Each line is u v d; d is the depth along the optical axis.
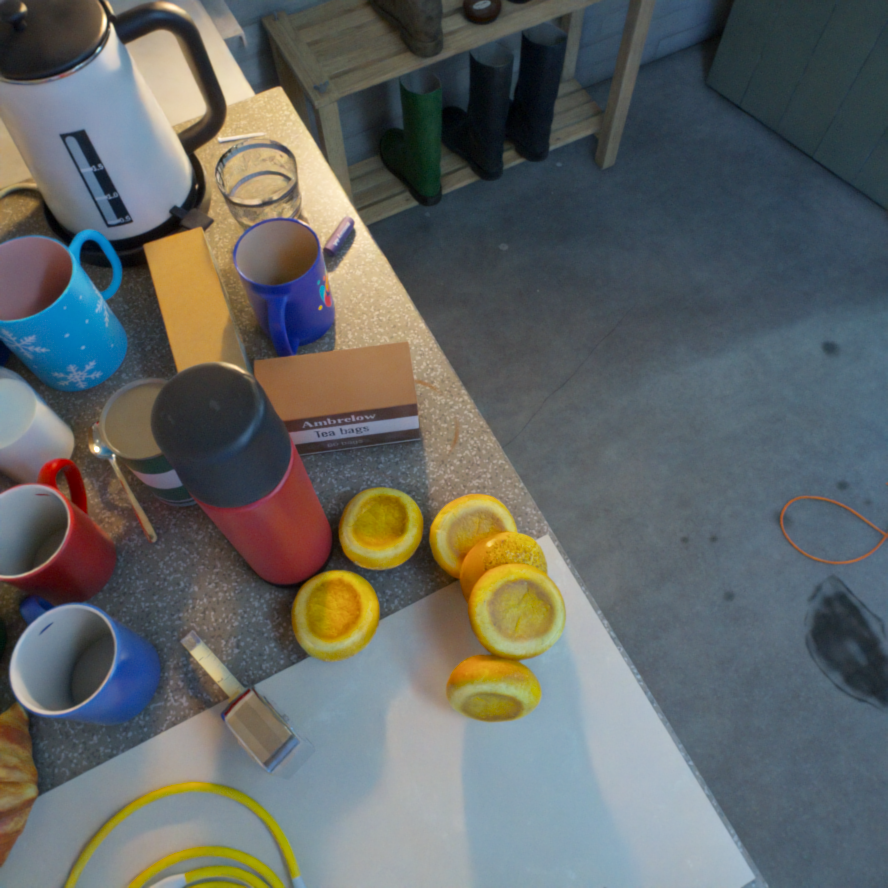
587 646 0.631
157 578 0.668
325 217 0.843
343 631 0.603
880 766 1.414
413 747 0.600
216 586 0.664
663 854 0.564
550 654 0.629
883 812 1.381
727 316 1.855
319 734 0.606
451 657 0.630
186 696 0.624
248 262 0.732
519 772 0.591
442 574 0.663
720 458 1.692
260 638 0.643
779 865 1.349
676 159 2.083
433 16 1.423
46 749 0.610
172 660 0.637
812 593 1.556
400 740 0.603
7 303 0.720
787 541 1.605
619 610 1.551
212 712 0.616
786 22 1.892
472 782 0.588
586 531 1.626
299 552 0.593
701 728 1.450
